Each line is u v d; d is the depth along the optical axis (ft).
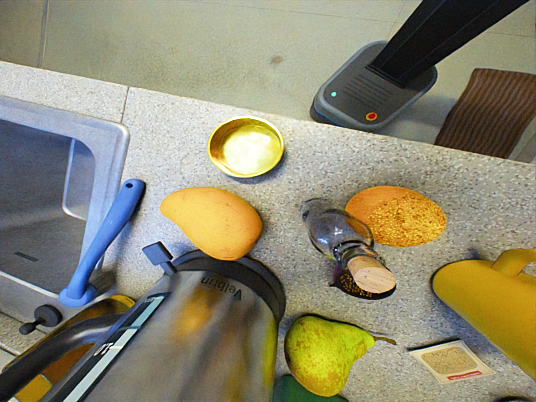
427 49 1.620
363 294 0.434
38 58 4.064
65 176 1.382
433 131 2.861
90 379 0.245
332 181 0.495
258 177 0.533
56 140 1.242
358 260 0.209
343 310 0.552
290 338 0.475
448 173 0.439
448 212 0.453
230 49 3.242
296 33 2.999
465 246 0.459
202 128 0.541
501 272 0.389
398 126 2.941
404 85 2.125
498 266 0.392
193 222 0.379
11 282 0.838
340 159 0.481
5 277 0.841
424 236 0.367
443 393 0.535
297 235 0.540
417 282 0.496
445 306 0.493
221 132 0.496
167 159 0.582
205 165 0.559
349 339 0.483
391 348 0.543
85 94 0.600
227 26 3.187
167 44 3.446
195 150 0.557
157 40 3.470
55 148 1.256
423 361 0.511
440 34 1.459
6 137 1.031
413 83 2.141
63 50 3.904
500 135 2.692
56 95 0.623
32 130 1.104
